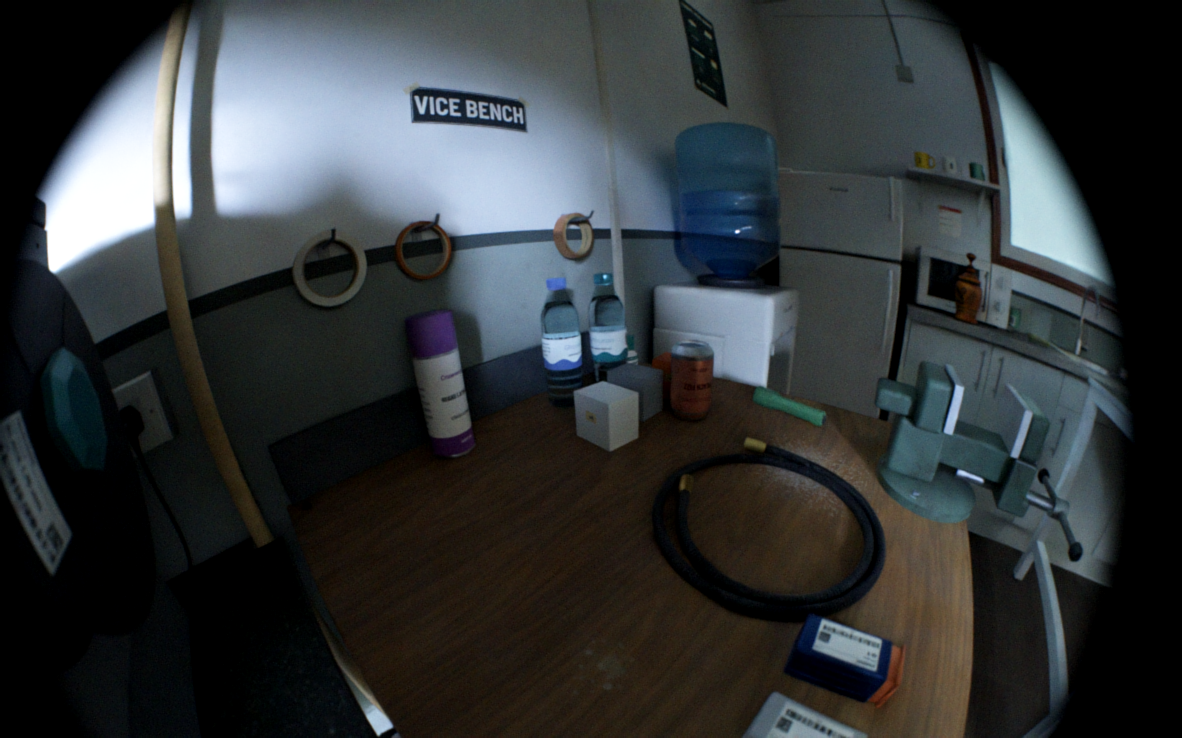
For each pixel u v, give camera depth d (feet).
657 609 0.948
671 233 3.294
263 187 1.132
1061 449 2.098
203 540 1.307
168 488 1.147
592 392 1.754
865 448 1.502
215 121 0.827
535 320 2.463
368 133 1.361
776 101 4.624
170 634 0.686
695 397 1.839
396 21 1.133
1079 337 1.960
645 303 3.270
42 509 0.170
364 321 1.696
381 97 1.315
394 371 1.887
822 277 4.231
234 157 0.975
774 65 4.215
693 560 1.053
